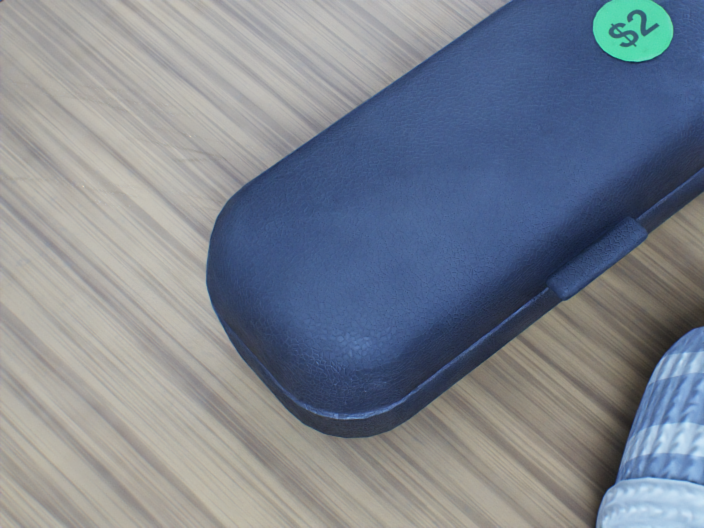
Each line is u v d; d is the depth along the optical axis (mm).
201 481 480
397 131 475
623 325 504
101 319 504
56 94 542
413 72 487
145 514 475
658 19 493
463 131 476
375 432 476
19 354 499
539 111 479
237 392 493
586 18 494
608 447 485
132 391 493
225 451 484
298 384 456
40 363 497
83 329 502
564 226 467
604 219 476
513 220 462
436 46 551
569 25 493
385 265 455
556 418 489
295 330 449
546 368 497
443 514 476
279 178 469
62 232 518
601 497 478
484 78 484
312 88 543
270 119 537
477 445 485
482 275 457
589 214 471
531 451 485
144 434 487
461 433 487
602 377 496
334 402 456
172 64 547
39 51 549
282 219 462
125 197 524
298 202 465
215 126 536
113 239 517
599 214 473
